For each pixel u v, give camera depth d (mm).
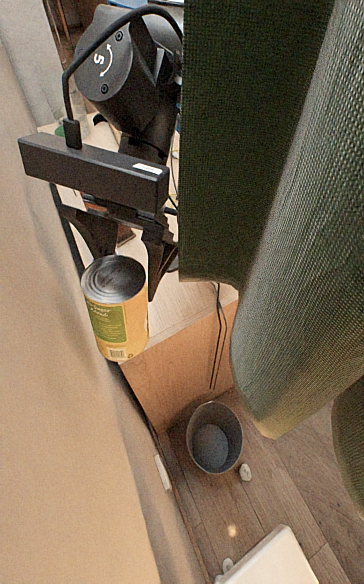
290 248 121
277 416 192
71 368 241
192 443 1100
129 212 260
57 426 158
